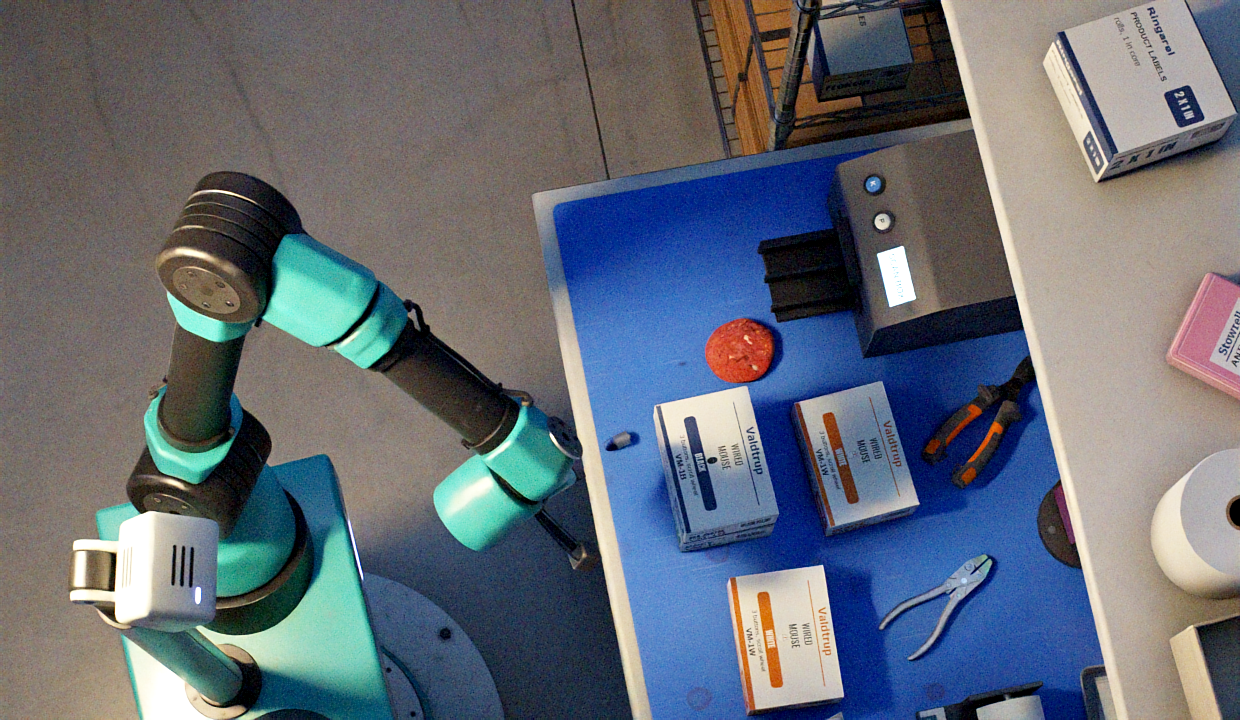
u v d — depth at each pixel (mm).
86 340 3588
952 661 2581
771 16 3284
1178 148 2114
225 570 2545
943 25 3287
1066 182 2130
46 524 3509
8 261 3619
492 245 3644
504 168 3679
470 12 3748
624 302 2682
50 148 3670
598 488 2626
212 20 3735
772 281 2636
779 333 2677
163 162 3668
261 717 2610
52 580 3487
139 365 3579
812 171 2731
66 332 3590
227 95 3701
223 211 2064
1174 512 1957
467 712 3404
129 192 3654
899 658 2581
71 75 3704
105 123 3684
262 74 3712
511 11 3750
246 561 2551
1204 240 2119
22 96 3693
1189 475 1951
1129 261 2111
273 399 3570
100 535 2675
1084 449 2063
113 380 3572
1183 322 2075
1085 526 2045
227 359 2242
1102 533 2044
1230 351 2064
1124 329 2094
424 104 3704
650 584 2596
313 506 2688
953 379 2668
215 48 3722
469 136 3691
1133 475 2058
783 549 2611
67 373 3573
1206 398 2079
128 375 3575
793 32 2731
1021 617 2596
